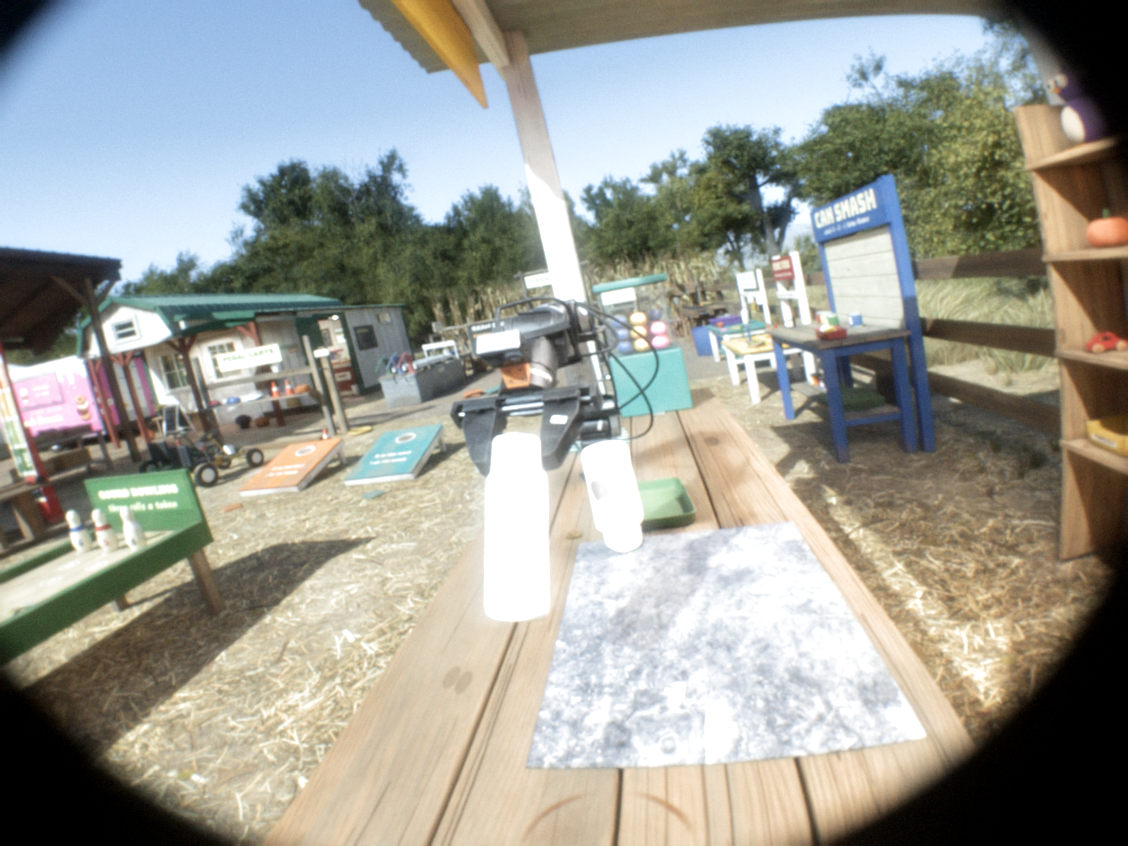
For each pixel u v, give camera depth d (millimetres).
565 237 1741
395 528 3265
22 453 4335
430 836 332
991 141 7633
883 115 16815
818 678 423
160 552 2207
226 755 1428
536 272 12618
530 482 441
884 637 455
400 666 556
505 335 502
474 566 778
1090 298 1437
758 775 338
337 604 2381
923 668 402
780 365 4045
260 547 3288
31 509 4044
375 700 502
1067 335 1469
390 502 3807
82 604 1797
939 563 1809
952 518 2100
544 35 1722
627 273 12522
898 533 2093
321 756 1406
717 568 647
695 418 1418
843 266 3605
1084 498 1518
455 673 530
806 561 619
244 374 10541
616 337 745
